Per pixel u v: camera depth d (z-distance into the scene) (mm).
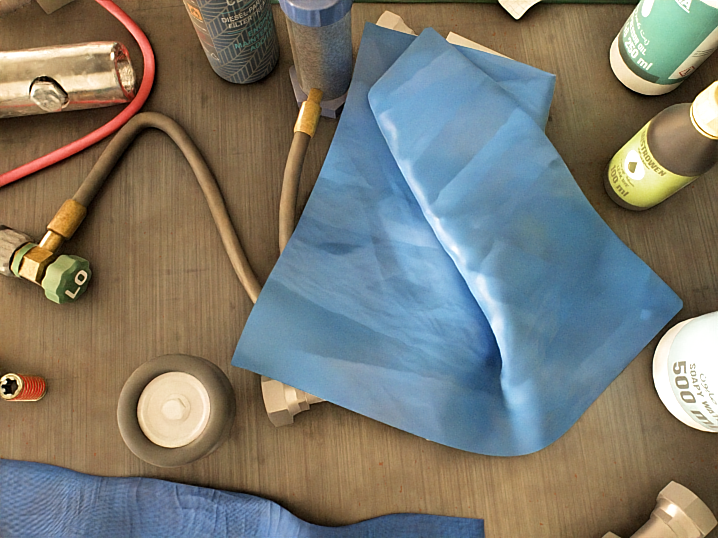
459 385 310
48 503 316
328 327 315
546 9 397
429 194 336
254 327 315
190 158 359
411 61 350
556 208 347
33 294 347
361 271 340
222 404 289
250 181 365
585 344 334
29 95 344
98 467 324
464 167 340
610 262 351
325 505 320
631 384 337
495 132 342
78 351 339
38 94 339
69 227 343
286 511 306
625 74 373
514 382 306
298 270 334
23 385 310
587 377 330
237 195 363
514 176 342
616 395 335
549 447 328
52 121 375
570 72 386
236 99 379
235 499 316
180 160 369
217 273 351
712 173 369
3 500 318
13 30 392
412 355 308
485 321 319
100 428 329
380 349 311
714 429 304
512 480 324
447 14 396
